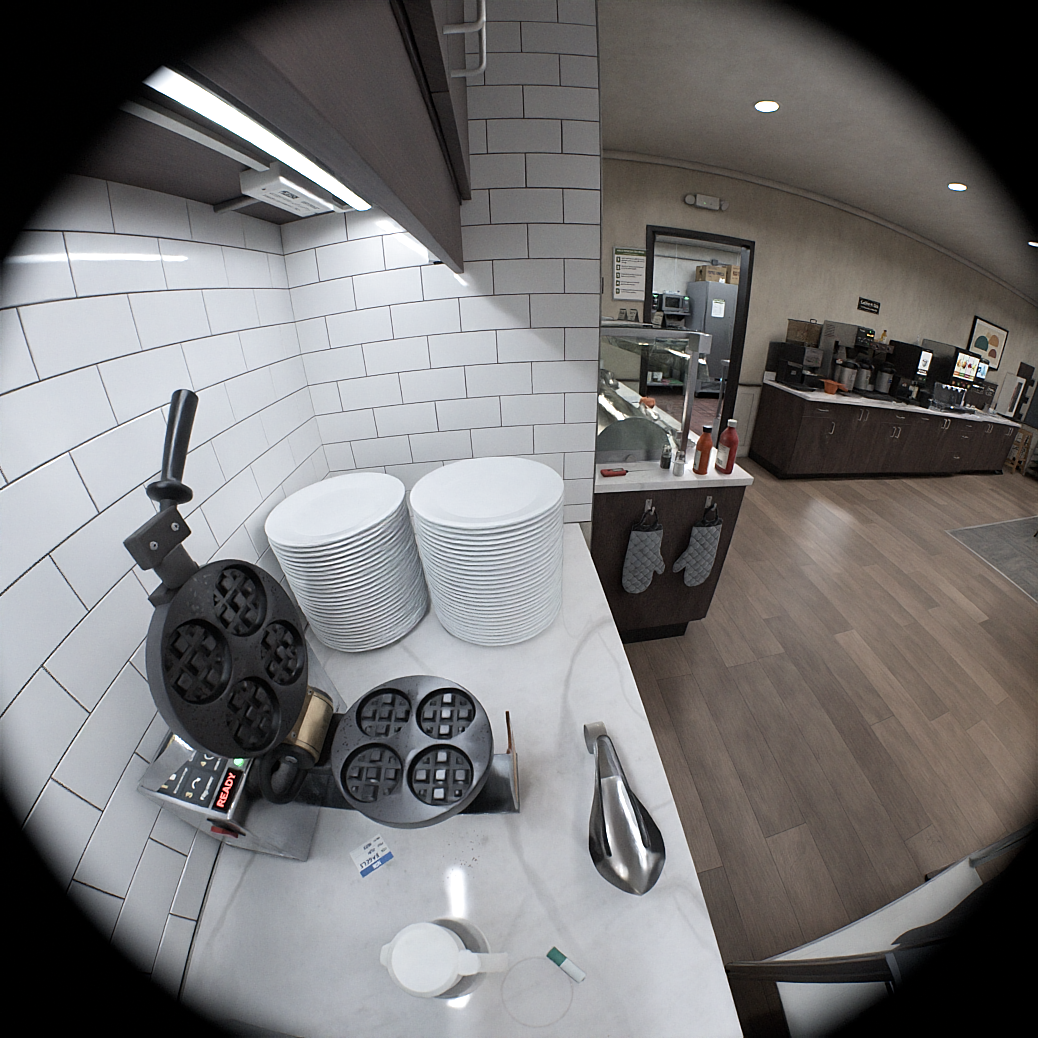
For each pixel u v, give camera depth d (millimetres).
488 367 822
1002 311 2737
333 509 649
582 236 679
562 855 391
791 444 3023
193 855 304
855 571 2070
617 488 1283
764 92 1124
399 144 180
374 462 918
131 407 320
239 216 462
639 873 356
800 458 3051
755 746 1239
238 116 192
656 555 1420
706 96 1284
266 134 237
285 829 335
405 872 368
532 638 719
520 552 584
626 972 266
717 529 1382
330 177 391
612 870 363
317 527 597
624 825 417
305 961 258
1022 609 1525
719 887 839
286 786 361
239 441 548
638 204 2416
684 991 239
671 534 1424
